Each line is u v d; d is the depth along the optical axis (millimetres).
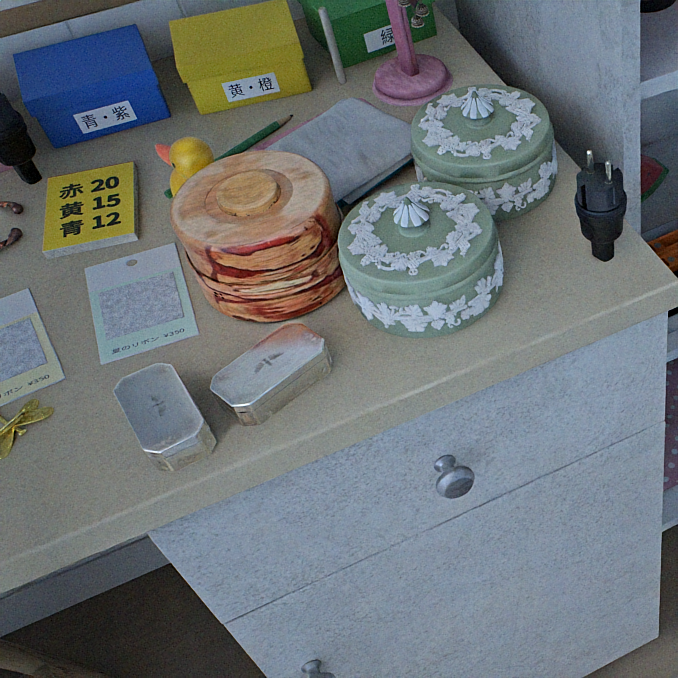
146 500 640
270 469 675
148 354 721
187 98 925
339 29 917
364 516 794
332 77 942
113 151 876
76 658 1418
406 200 687
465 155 761
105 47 886
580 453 891
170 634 1439
